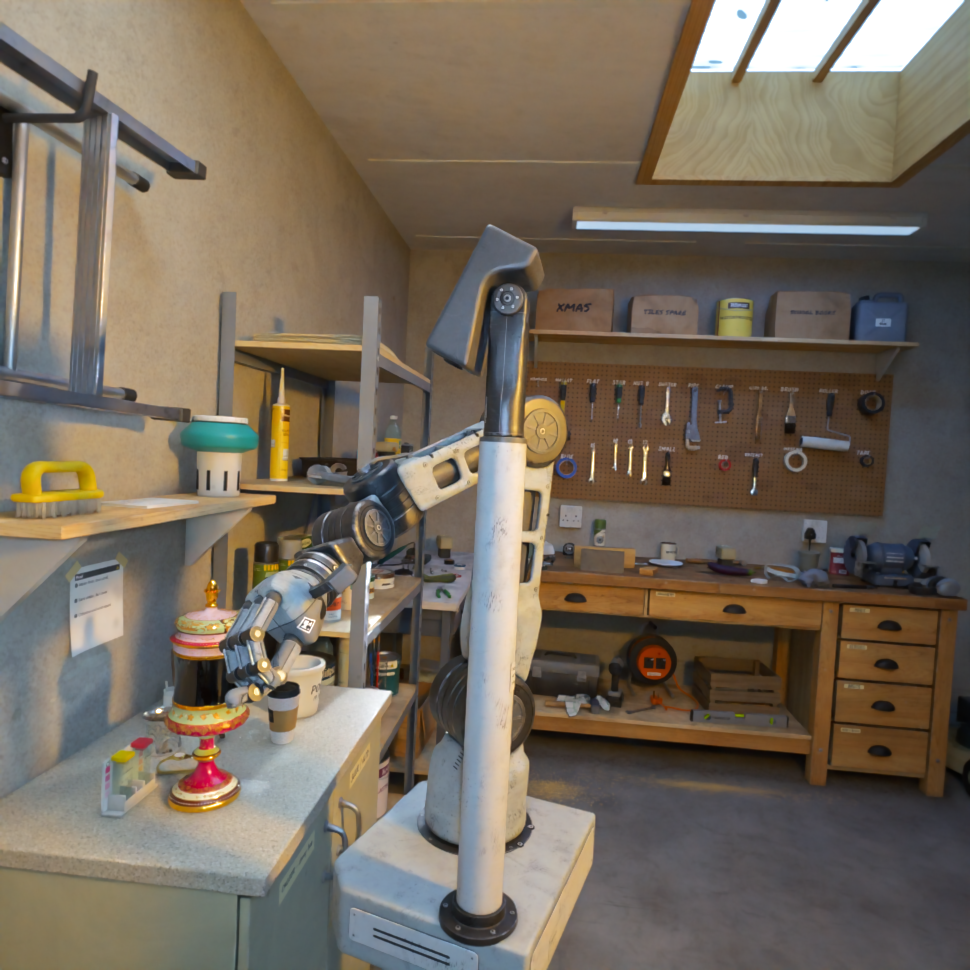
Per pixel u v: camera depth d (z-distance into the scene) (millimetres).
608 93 2033
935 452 3502
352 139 2426
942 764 2950
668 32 1731
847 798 2902
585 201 2899
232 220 1716
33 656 1126
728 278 3569
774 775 3082
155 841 966
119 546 1335
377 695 1576
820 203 2790
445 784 894
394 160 2573
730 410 3528
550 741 3322
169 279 1455
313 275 2296
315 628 657
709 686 3378
